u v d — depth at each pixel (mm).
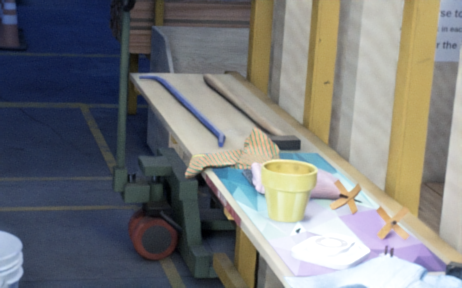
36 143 5948
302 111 3070
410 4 2176
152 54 5545
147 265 4313
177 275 4229
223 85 3089
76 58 8365
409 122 2223
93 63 8216
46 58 8291
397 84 2240
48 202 4990
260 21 3288
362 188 2295
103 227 4710
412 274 1690
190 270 4186
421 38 2182
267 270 3170
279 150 2507
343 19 3474
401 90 2221
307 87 2801
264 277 3187
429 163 3676
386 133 2517
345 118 2534
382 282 1712
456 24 3570
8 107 6705
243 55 5696
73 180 5338
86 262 4304
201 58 5646
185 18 5936
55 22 9967
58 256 4348
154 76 3217
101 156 5780
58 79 7585
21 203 4952
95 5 11176
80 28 9731
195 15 5945
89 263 4296
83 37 9289
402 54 2215
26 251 4379
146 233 4320
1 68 7827
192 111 2832
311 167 2071
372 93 2484
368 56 2458
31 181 5281
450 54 3592
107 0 11590
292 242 1943
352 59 2489
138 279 4168
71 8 10870
